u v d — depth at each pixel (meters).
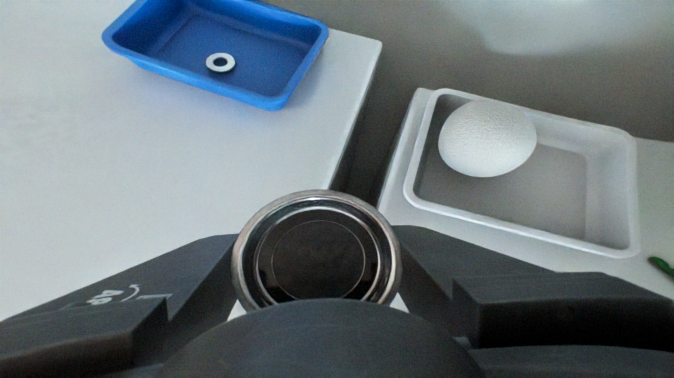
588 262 0.268
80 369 0.060
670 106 0.446
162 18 0.314
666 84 0.419
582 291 0.070
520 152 0.238
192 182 0.266
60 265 0.234
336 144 0.292
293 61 0.322
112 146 0.272
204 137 0.283
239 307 0.232
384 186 0.292
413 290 0.111
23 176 0.257
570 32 0.377
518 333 0.067
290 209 0.136
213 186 0.266
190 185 0.265
